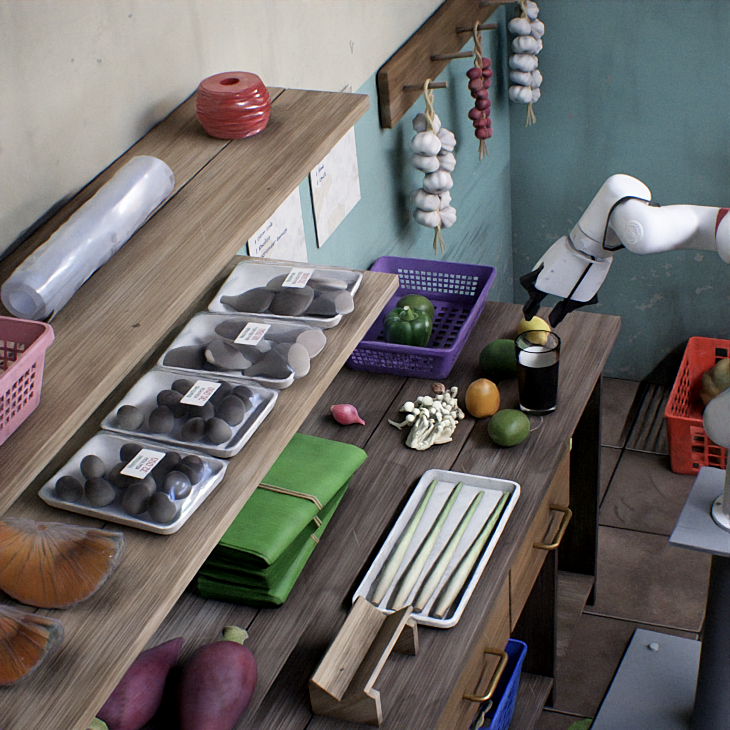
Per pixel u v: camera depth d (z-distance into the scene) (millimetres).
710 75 3202
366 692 1830
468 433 2398
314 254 2472
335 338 1958
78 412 1362
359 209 2633
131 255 1597
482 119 2986
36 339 1344
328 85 2403
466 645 1995
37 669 1477
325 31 2352
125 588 1573
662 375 3761
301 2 2245
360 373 2564
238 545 2033
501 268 3612
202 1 1947
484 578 2106
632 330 3707
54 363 1428
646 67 3244
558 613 2976
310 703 1926
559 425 2398
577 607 2986
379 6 2555
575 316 2668
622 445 3581
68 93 1684
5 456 1306
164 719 1917
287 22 2211
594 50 3262
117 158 1816
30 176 1642
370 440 2401
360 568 2143
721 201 3390
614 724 2817
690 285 3564
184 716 1845
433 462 2341
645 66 3243
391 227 2809
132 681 1870
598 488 2916
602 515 3368
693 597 3118
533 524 2288
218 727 1837
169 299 1513
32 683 1461
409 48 2671
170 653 1966
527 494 2257
